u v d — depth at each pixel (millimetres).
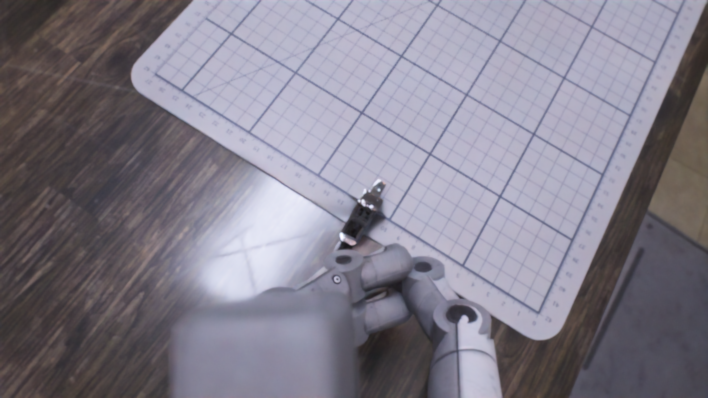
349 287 164
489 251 248
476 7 296
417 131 265
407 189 254
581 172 267
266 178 252
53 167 243
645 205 268
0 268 226
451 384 123
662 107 289
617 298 719
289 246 242
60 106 253
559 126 275
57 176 241
